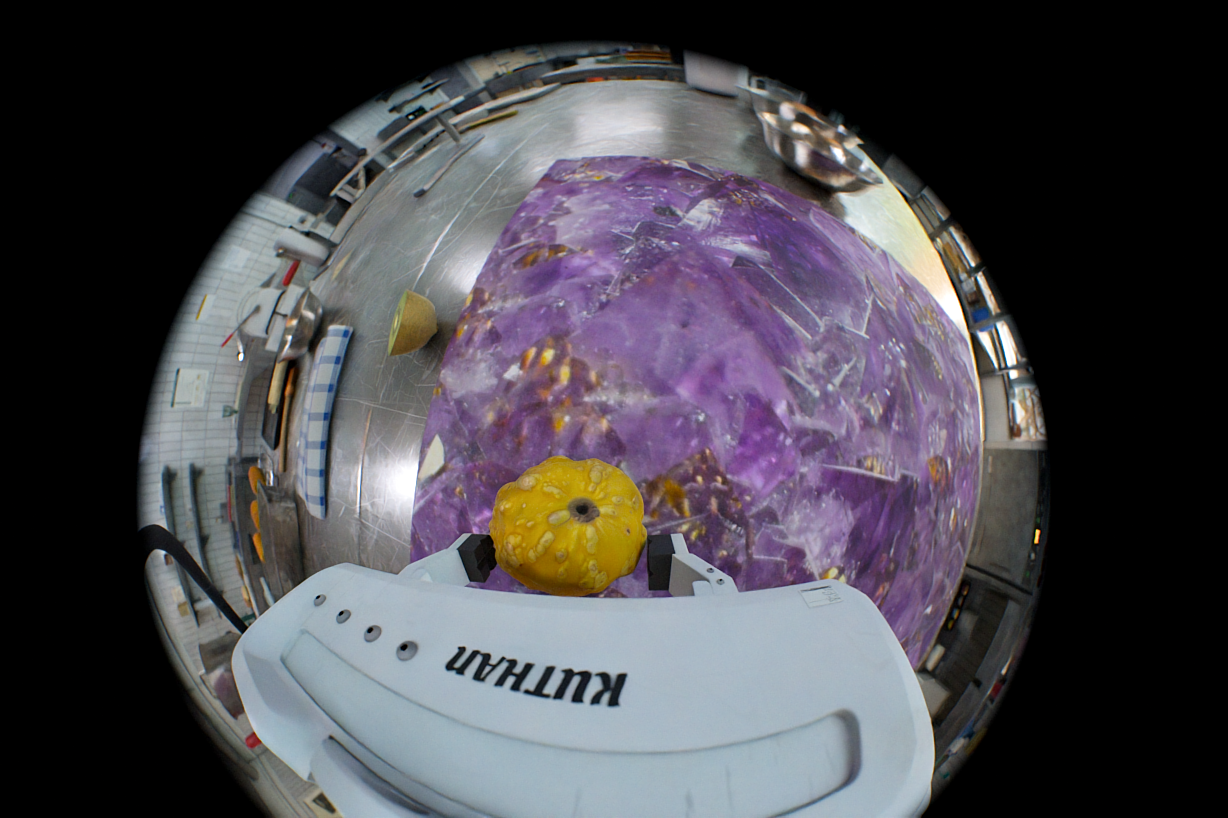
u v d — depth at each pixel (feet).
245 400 1.804
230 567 2.247
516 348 0.491
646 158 0.337
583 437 0.485
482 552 0.360
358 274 0.610
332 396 0.640
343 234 0.605
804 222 0.286
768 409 0.410
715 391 0.428
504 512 0.302
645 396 0.455
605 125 0.307
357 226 0.626
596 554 0.272
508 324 0.488
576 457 0.492
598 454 0.483
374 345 0.593
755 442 0.423
